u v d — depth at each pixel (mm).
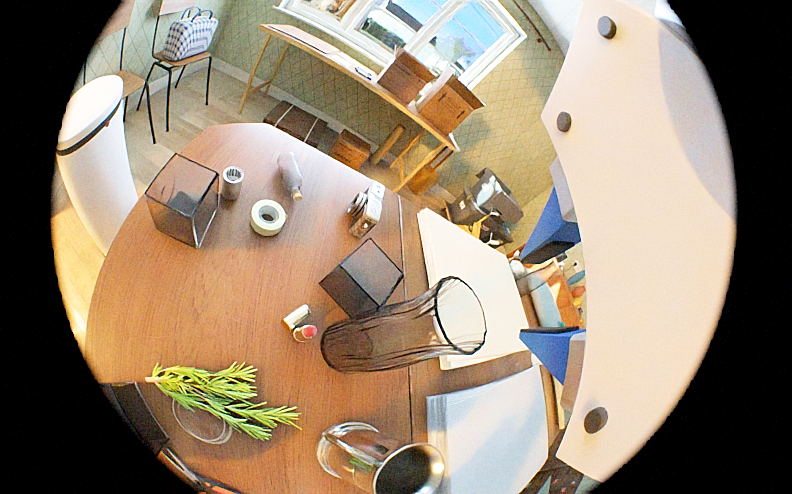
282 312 234
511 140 2181
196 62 1044
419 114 1544
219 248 221
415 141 2115
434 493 104
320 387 197
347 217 420
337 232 381
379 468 80
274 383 167
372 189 418
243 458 65
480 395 271
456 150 1665
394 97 1394
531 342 68
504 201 1950
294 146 438
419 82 1378
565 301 1569
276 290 247
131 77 274
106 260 70
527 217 2854
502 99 1835
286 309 240
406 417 223
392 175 2281
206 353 134
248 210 284
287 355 202
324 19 1362
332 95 1811
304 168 420
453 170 2500
